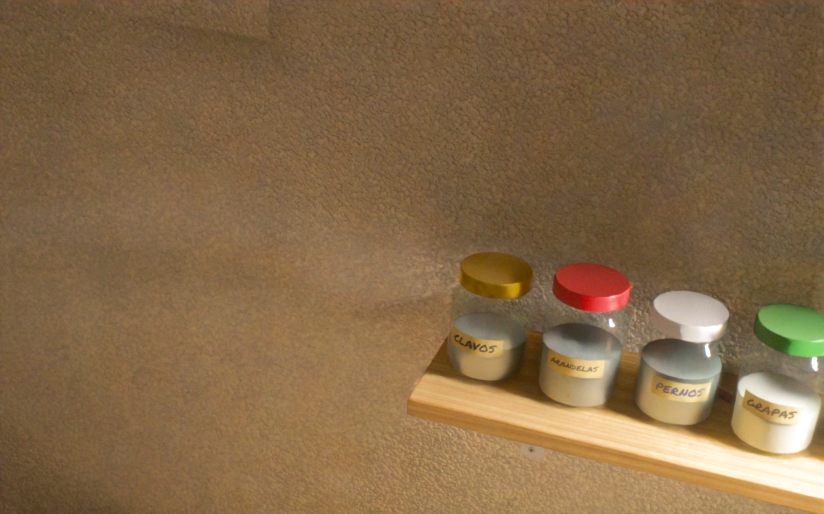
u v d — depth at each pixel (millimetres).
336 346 1320
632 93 1109
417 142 1194
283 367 1353
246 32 1202
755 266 1140
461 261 1232
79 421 1479
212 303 1348
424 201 1218
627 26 1086
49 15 1262
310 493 1415
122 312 1391
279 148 1243
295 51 1194
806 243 1117
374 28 1159
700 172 1120
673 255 1161
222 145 1262
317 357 1334
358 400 1341
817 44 1043
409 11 1142
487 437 1309
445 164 1194
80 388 1457
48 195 1356
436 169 1199
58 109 1306
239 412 1398
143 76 1257
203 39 1219
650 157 1128
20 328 1448
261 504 1445
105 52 1260
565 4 1095
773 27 1049
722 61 1073
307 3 1170
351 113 1203
